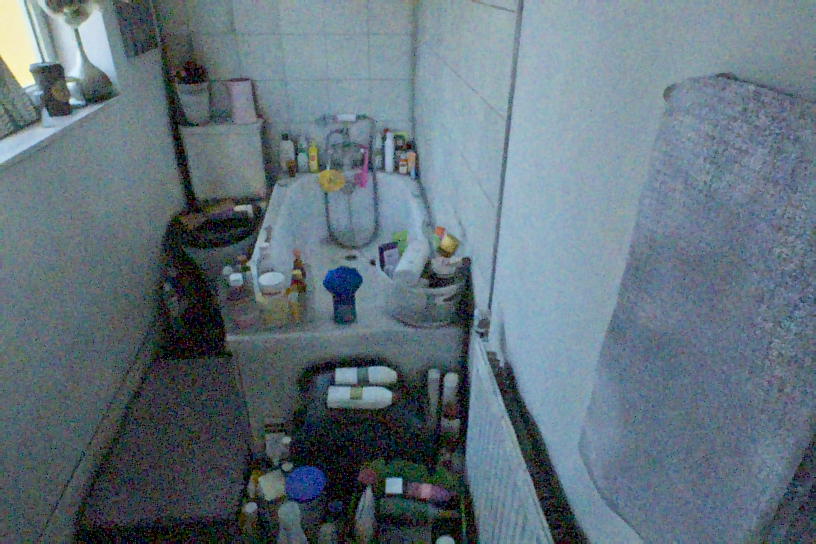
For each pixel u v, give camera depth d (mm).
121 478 1669
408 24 2511
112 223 1875
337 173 2608
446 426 1559
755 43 429
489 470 1117
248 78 2506
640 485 511
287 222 2325
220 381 2074
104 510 1577
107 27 1900
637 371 484
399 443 1456
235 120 2516
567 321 843
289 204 2430
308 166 2695
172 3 2368
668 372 453
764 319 340
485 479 1147
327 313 1605
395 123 2735
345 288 1498
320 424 1410
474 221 1437
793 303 320
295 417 1572
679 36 528
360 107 2677
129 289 1991
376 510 1386
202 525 1560
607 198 692
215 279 2426
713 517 415
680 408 445
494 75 1178
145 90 2228
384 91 2651
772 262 333
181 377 2084
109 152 1875
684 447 441
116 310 1877
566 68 806
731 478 395
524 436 976
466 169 1511
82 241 1665
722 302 389
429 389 1598
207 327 2413
